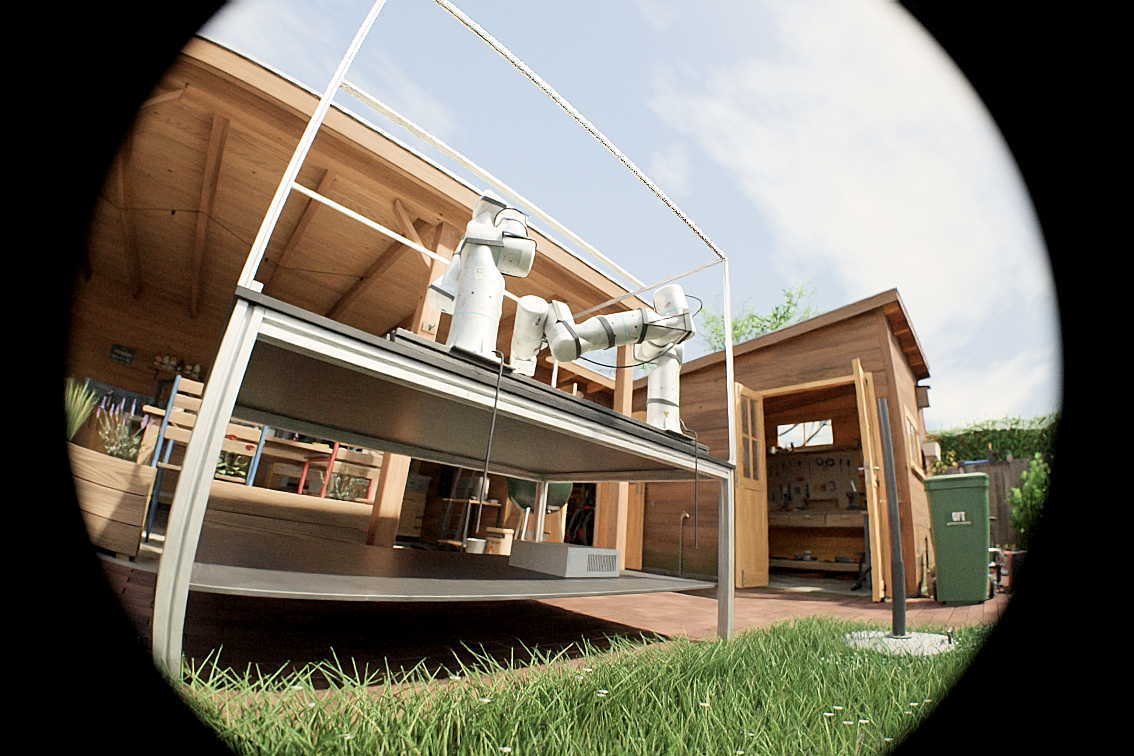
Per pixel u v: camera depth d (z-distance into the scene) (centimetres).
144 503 157.5
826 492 600.2
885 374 391.6
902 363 457.0
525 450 195.0
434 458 224.6
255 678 81.6
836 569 514.5
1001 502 609.4
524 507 348.4
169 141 245.4
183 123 232.0
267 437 263.0
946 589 268.1
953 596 263.0
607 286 376.8
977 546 260.7
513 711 70.4
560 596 116.8
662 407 168.2
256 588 70.5
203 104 202.6
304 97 219.6
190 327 497.7
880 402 173.0
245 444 212.5
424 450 221.5
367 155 259.9
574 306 422.2
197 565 77.9
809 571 585.6
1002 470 623.4
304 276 412.2
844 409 617.1
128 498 153.2
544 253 329.5
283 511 196.4
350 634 129.8
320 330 81.5
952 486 283.1
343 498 226.3
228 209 316.7
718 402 518.5
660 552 514.9
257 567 90.7
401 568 130.5
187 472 62.3
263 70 204.7
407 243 240.3
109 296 434.3
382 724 60.3
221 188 293.0
